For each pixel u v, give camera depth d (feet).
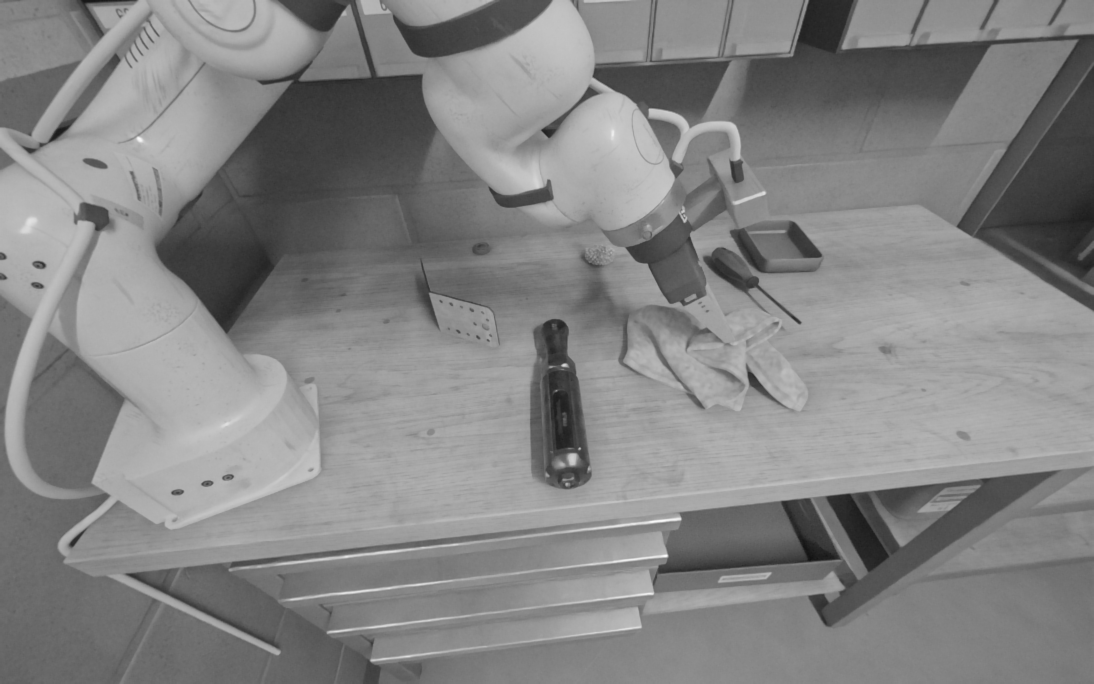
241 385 1.215
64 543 1.234
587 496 1.273
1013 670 3.230
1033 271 2.349
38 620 1.201
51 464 1.266
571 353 1.722
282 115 1.934
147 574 1.530
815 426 1.426
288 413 1.306
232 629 1.853
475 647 2.379
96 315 0.900
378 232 2.361
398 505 1.272
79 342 0.928
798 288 1.987
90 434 1.382
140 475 1.097
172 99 1.032
